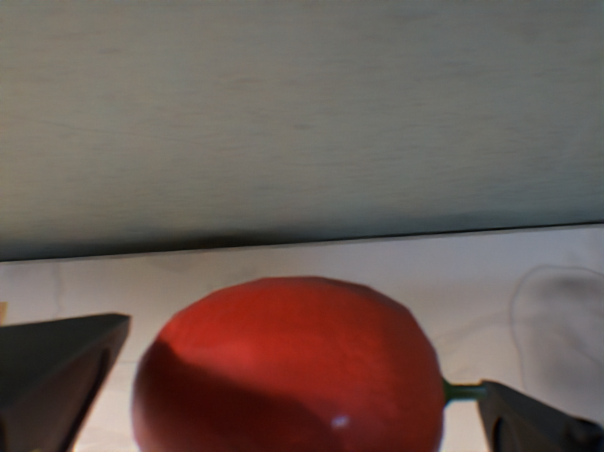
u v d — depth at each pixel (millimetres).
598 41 130
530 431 86
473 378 191
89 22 119
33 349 78
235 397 83
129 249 238
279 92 144
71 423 84
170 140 163
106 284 220
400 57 134
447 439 182
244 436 81
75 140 161
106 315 103
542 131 165
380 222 222
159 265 222
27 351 76
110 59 130
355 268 214
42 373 70
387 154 174
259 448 81
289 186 191
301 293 94
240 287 103
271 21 122
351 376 83
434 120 158
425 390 87
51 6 115
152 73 136
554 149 175
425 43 129
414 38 128
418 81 142
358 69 137
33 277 224
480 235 217
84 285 220
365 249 218
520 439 89
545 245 212
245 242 235
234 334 88
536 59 136
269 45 128
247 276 216
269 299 93
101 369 96
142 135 160
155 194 193
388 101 149
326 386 82
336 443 81
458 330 199
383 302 98
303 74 138
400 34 126
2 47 125
